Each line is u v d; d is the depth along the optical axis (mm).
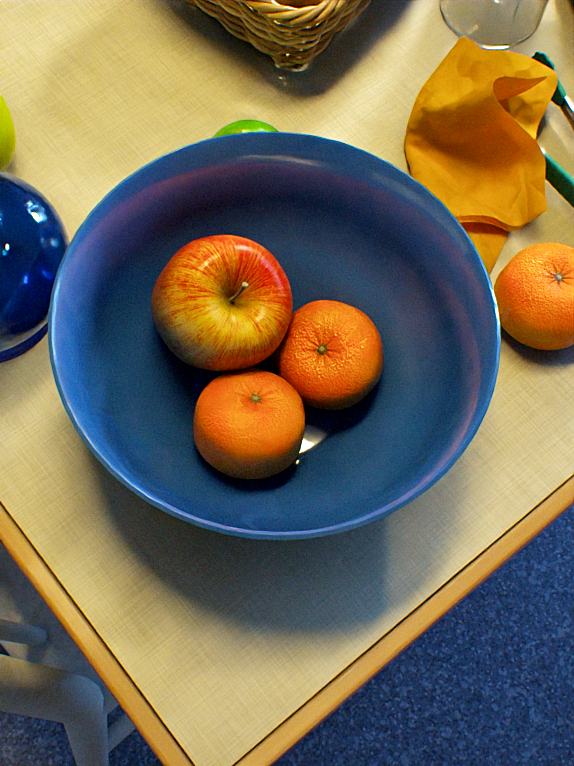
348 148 611
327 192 638
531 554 1395
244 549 618
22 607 880
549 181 719
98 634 596
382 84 753
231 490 608
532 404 664
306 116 738
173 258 606
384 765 1284
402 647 603
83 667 865
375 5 780
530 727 1311
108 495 626
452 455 542
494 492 640
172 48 754
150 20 762
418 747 1294
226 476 617
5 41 747
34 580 605
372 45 765
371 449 622
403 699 1314
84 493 625
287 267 664
